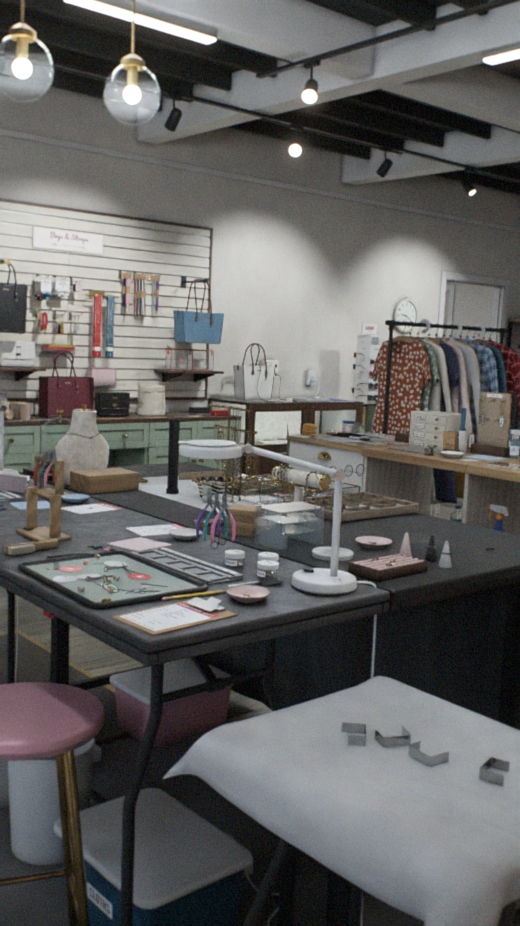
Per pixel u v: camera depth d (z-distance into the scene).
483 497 4.179
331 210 7.570
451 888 1.164
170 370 6.476
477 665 2.688
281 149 7.148
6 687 1.943
